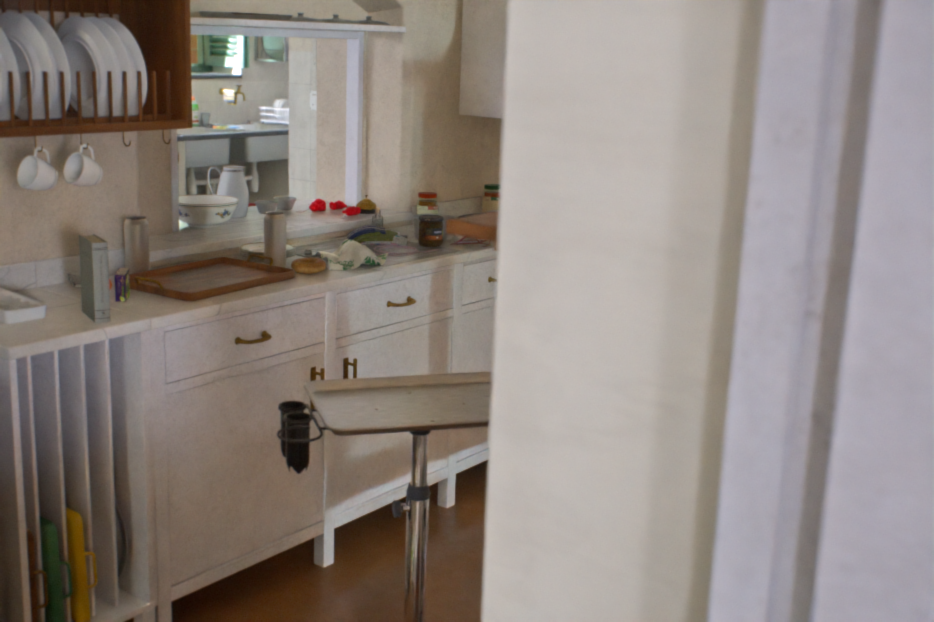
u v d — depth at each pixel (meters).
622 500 1.247
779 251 1.027
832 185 1.000
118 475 2.964
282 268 3.340
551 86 1.215
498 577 1.372
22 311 2.719
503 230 1.283
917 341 0.938
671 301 1.170
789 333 1.034
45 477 2.791
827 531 1.009
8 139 2.966
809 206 1.003
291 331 3.231
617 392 1.228
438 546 3.694
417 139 4.276
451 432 3.935
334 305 3.354
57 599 2.770
